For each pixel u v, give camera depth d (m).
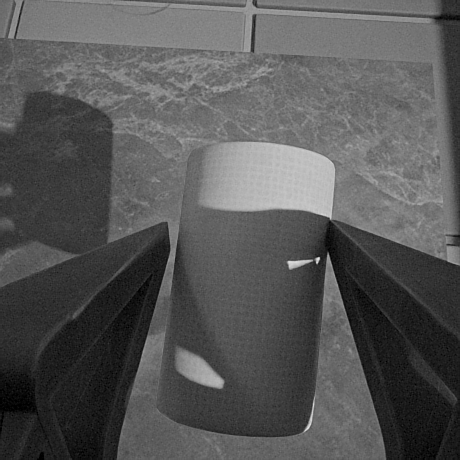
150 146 0.302
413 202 0.292
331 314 0.271
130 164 0.298
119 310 0.106
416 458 0.099
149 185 0.294
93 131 0.304
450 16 0.338
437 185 0.296
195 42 0.327
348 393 0.259
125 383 0.113
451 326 0.076
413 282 0.094
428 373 0.109
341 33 0.332
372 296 0.109
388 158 0.301
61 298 0.089
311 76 0.319
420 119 0.310
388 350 0.113
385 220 0.289
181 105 0.311
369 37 0.331
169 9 0.335
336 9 0.338
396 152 0.302
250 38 0.334
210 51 0.324
